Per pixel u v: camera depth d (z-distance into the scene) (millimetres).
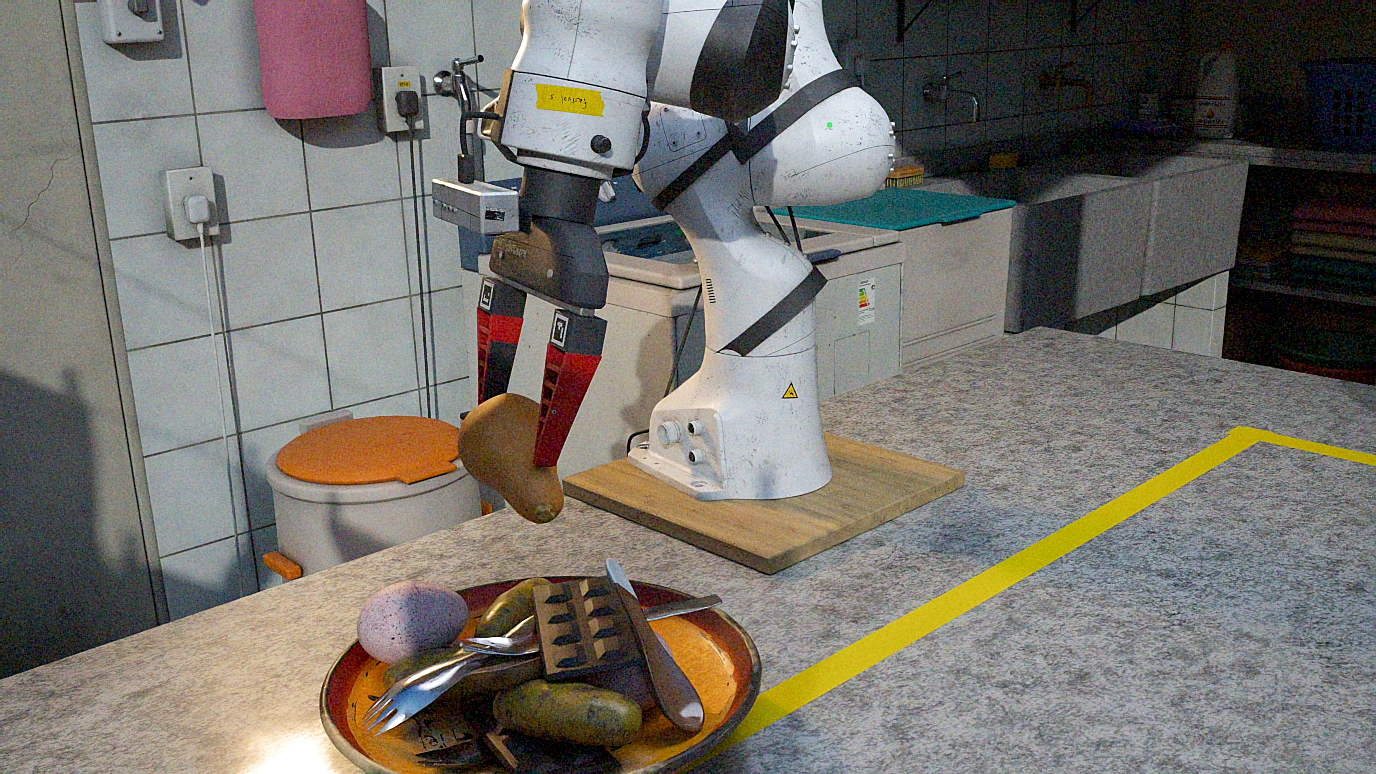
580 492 1314
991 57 3827
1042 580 1108
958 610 1058
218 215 2338
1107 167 4162
